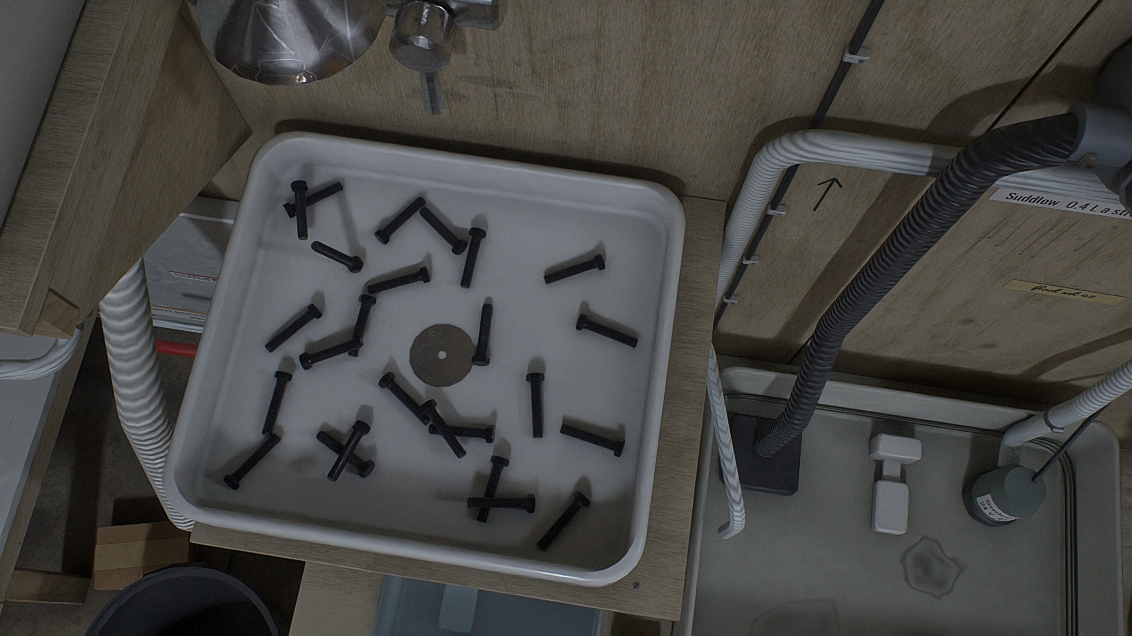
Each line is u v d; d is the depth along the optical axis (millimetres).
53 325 627
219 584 1410
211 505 820
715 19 666
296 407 849
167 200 789
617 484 830
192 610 1522
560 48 728
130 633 1406
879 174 834
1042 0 598
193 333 1715
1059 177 725
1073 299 1022
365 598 1289
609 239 902
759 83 731
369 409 849
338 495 825
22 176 621
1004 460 1275
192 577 1367
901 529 1289
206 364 812
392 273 889
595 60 736
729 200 926
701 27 677
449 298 882
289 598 1575
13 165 607
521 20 702
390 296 882
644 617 1284
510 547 813
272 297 881
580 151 879
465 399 853
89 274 662
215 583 1406
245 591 1349
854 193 874
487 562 761
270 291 883
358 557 820
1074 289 996
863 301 907
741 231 888
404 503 824
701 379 871
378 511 822
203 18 367
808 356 1061
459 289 885
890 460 1328
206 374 814
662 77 744
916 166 732
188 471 807
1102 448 1236
